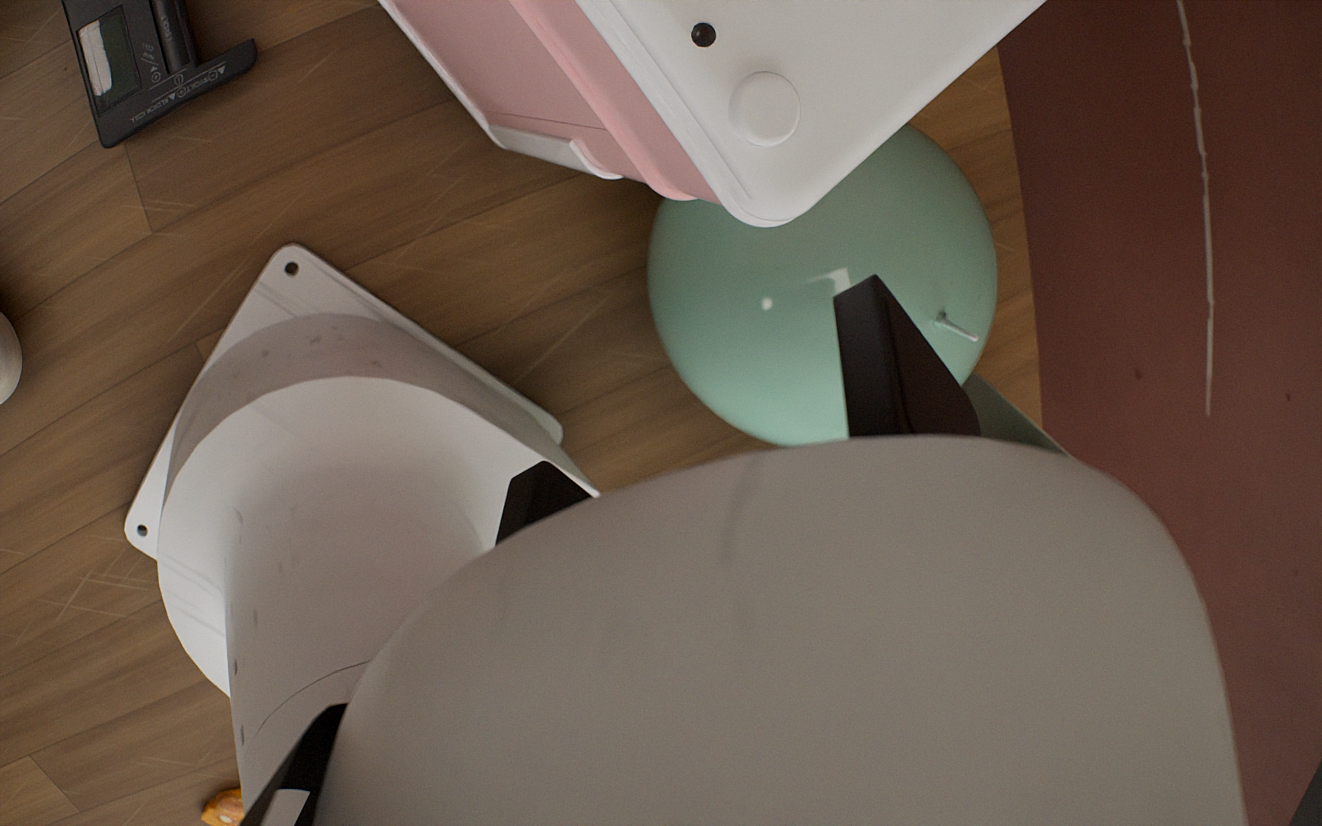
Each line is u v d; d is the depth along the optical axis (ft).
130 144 0.806
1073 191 1.586
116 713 0.993
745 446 1.290
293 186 0.915
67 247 0.805
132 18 0.689
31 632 0.901
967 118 1.269
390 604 0.571
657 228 0.951
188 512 0.739
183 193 0.857
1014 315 1.442
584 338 1.130
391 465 0.790
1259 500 1.384
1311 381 1.166
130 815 1.042
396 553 0.636
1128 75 1.308
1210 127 1.183
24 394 0.825
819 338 0.836
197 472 0.733
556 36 0.519
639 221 1.108
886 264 0.816
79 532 0.908
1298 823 1.403
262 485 0.750
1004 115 1.298
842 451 0.166
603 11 0.427
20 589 0.880
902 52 0.484
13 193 0.745
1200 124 1.203
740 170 0.475
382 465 0.784
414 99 0.941
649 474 1.237
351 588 0.584
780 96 0.452
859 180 0.824
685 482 0.172
